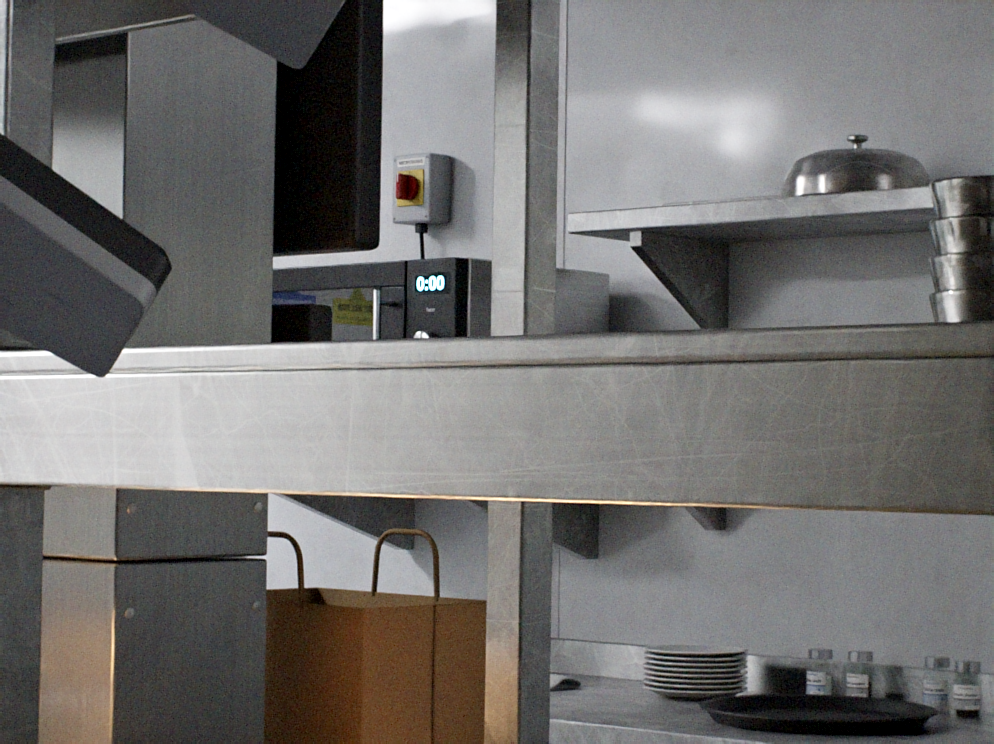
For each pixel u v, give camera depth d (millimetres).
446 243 4312
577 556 4013
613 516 4023
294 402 939
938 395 743
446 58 4332
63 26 1690
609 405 832
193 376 981
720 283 3863
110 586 1734
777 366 785
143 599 1751
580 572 4066
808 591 3752
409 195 4275
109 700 1729
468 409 877
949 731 3258
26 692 1094
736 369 796
